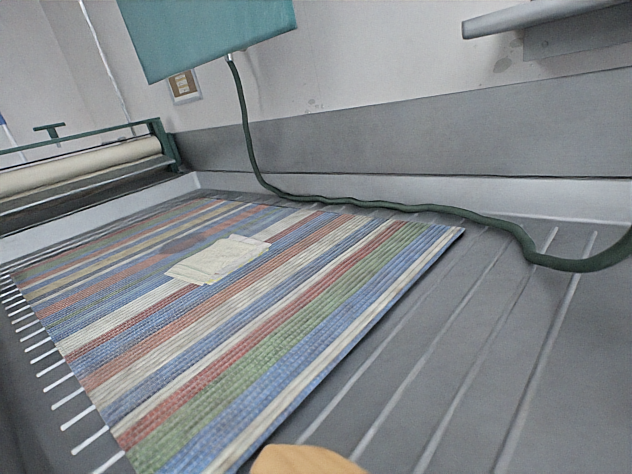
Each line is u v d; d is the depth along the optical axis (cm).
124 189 131.6
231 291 60.1
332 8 76.7
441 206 72.5
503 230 62.1
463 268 53.9
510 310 43.3
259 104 105.1
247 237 77.6
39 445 39.7
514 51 58.3
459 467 28.5
